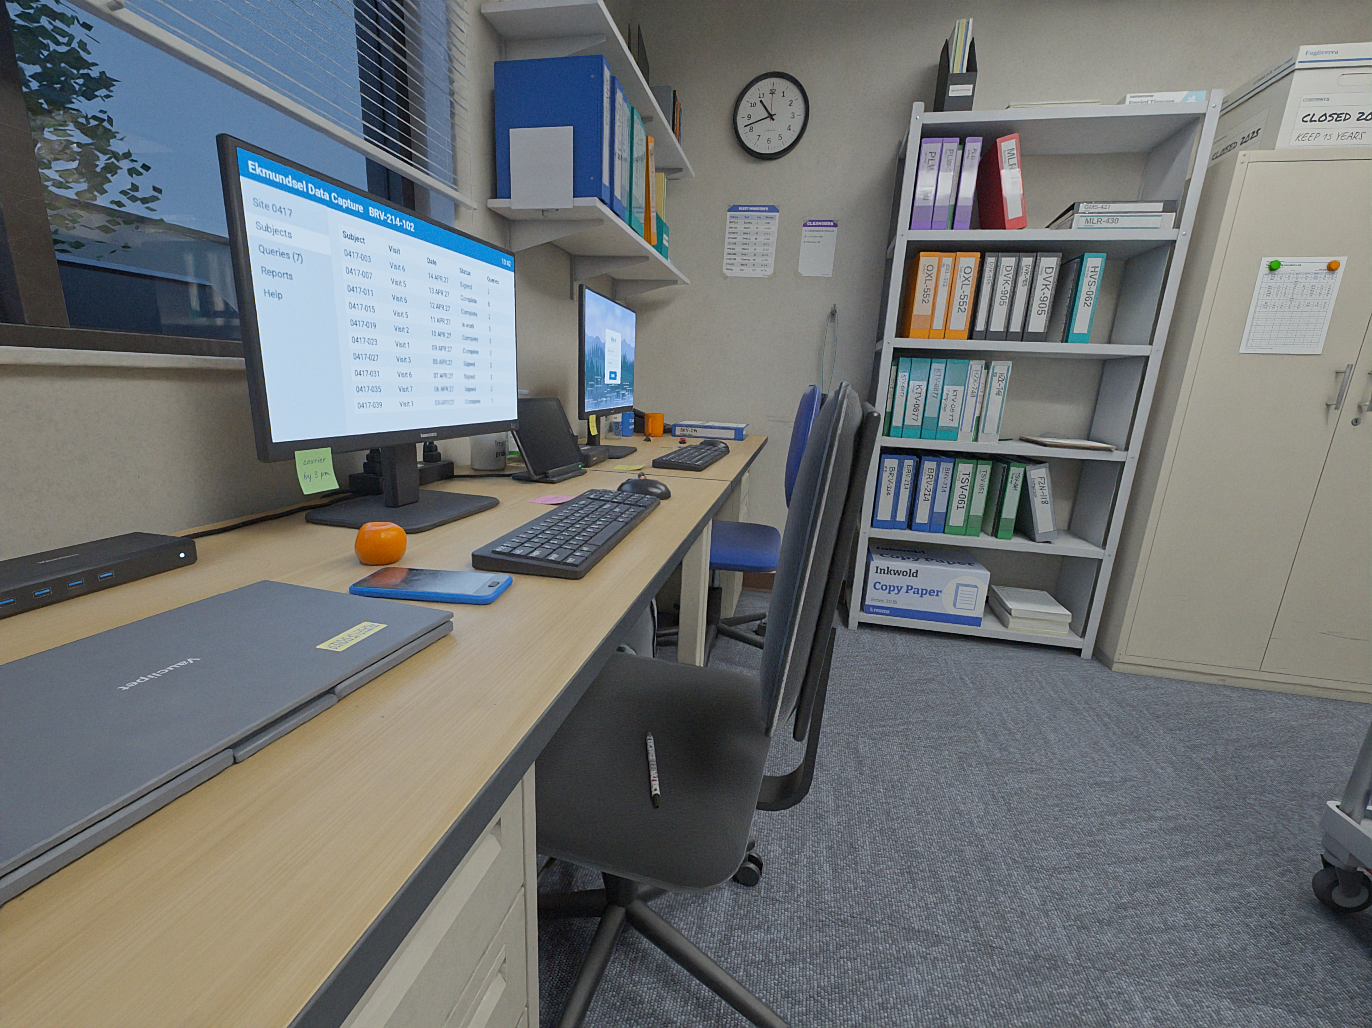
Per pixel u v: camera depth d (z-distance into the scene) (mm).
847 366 2492
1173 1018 943
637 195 1667
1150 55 2051
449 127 1304
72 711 343
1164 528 1999
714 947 1026
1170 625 2065
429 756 349
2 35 665
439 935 420
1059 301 2104
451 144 1312
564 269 1955
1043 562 2506
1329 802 1151
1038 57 2118
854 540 2644
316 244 675
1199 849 1304
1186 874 1233
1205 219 1854
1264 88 1781
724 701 944
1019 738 1695
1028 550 2193
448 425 940
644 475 1304
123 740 320
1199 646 2061
